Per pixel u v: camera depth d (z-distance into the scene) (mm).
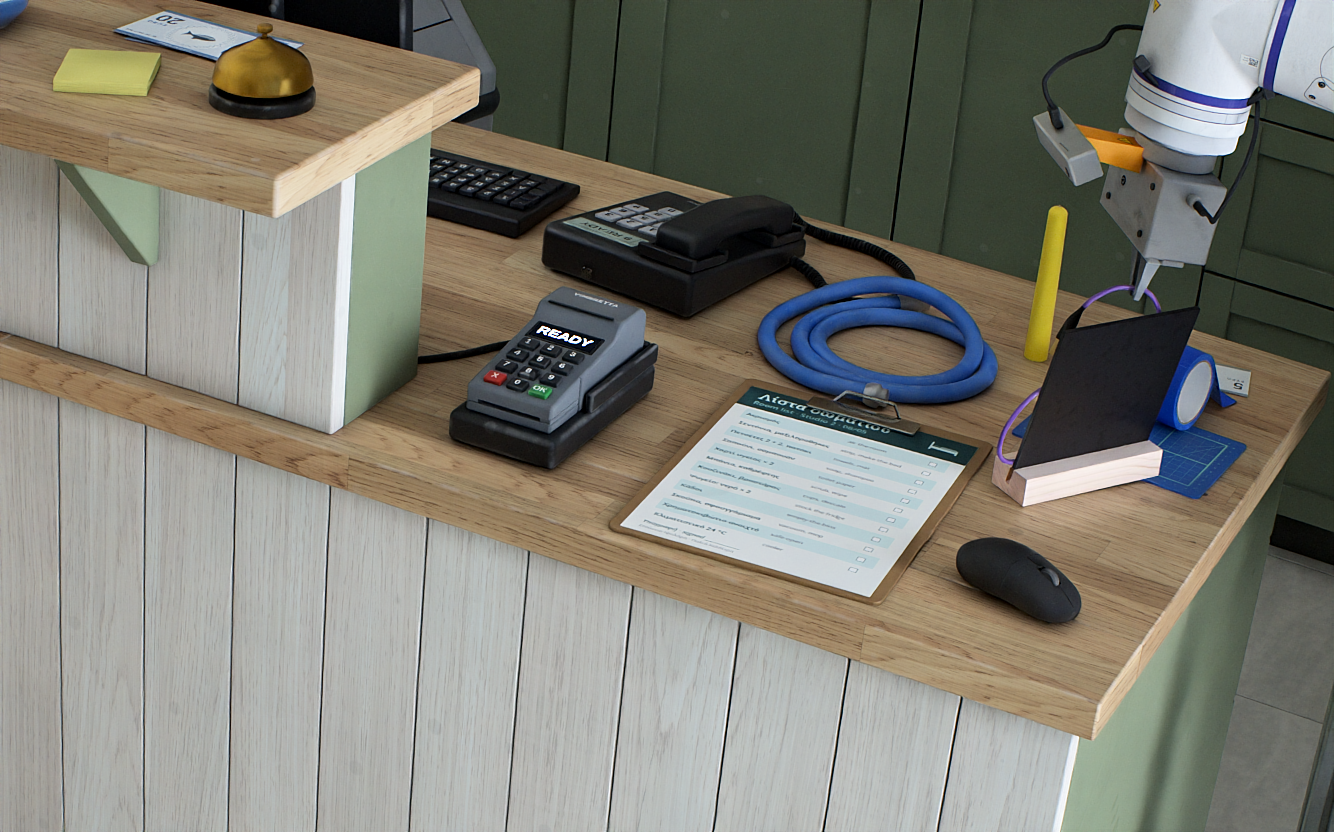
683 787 2361
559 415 2348
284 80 2197
